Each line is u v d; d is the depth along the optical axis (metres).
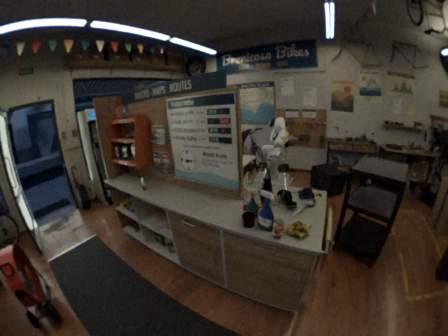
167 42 4.204
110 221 2.636
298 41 3.430
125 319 1.112
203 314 1.251
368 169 1.442
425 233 1.478
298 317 1.123
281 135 1.603
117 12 2.225
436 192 1.856
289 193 1.353
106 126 1.999
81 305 1.120
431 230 1.460
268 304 1.230
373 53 2.688
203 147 1.536
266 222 1.074
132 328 1.037
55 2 1.221
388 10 1.722
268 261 1.098
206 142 1.505
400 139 2.849
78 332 0.806
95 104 1.832
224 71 1.269
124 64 3.360
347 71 3.117
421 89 2.279
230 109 1.311
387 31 2.322
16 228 1.612
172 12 2.666
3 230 1.328
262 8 2.706
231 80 4.553
